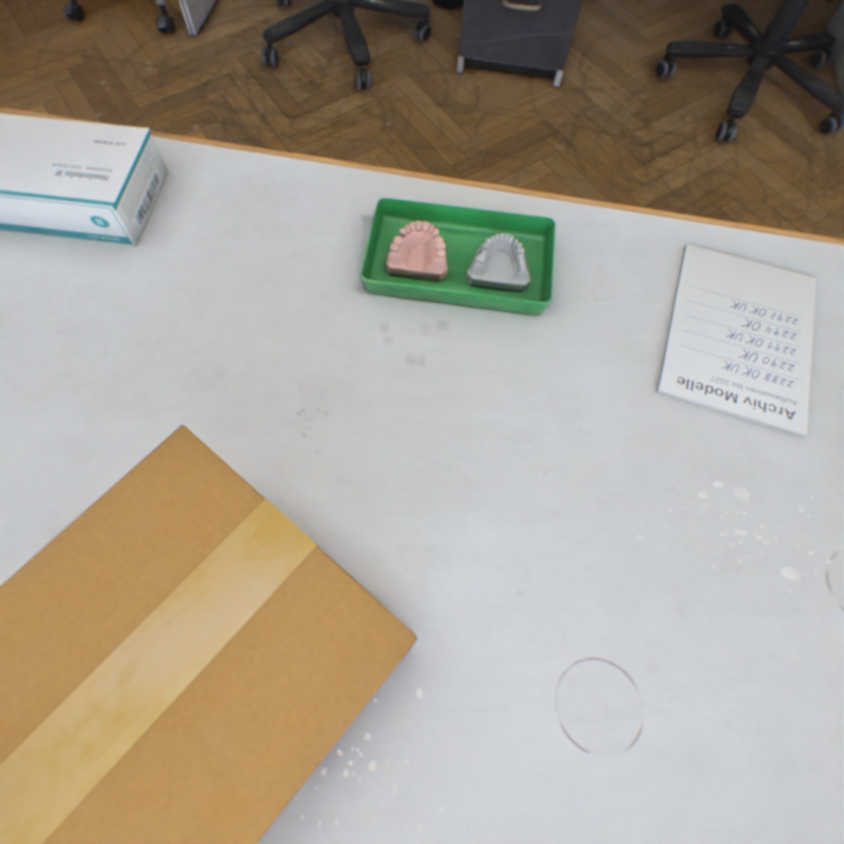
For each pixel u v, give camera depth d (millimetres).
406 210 684
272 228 692
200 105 2048
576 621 502
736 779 453
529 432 579
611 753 460
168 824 307
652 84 2111
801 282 654
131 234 664
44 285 654
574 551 528
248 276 661
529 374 608
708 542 533
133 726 326
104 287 653
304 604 355
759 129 2011
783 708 474
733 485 556
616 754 460
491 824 439
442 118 2026
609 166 1930
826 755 460
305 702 332
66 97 2063
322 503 546
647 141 1982
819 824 440
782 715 472
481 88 2096
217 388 599
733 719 471
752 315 634
